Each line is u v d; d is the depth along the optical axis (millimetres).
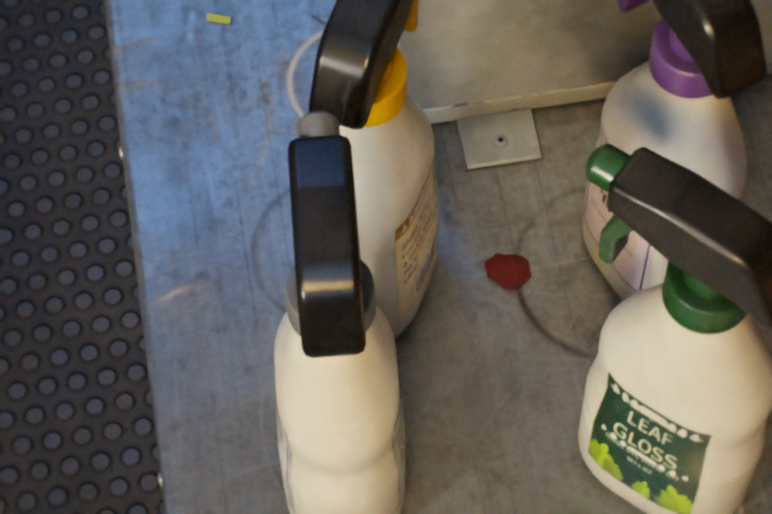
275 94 1072
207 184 1046
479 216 1035
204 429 980
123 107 1070
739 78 829
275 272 1021
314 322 768
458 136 1058
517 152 1048
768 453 970
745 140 1054
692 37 828
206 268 1023
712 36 815
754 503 958
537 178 1045
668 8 836
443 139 1057
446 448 974
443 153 1053
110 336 1991
